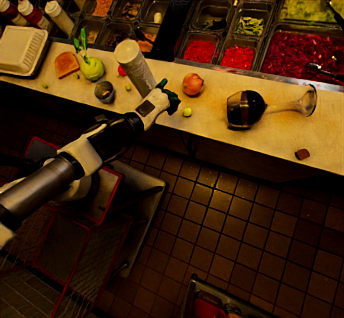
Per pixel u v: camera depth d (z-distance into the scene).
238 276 1.331
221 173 1.494
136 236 1.384
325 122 0.557
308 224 1.305
